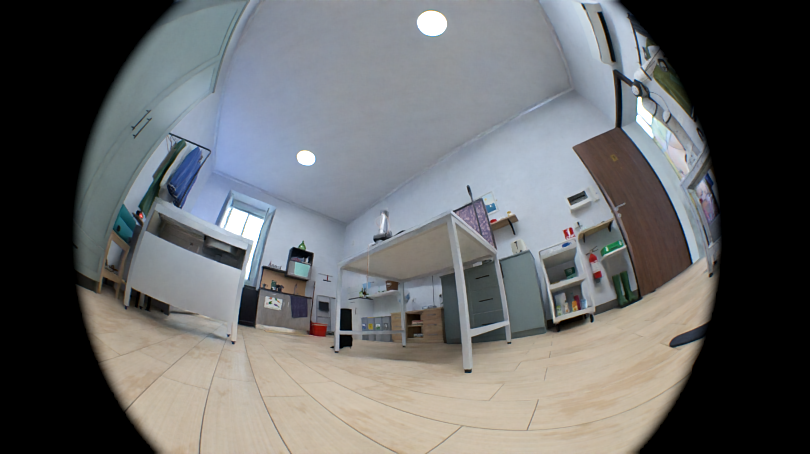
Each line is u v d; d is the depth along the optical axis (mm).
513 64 1850
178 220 827
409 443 234
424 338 2435
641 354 162
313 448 185
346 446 213
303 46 1638
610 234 1338
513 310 1673
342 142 3398
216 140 2654
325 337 3399
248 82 1883
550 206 2031
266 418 243
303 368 806
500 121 2898
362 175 4268
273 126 2812
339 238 5815
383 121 3037
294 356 1087
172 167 959
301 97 2421
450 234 1080
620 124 1115
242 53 1378
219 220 3476
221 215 3540
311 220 5290
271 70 1843
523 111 2558
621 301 958
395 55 1963
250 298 3054
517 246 1931
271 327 3105
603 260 1356
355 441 235
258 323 2921
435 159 3876
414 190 4193
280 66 1831
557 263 1687
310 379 638
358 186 4604
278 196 4663
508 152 2708
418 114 2916
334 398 468
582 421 121
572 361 448
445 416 343
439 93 2533
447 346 1871
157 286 585
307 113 2722
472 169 3186
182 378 208
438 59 1999
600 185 1413
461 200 3181
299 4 995
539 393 326
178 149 1044
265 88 2094
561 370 416
